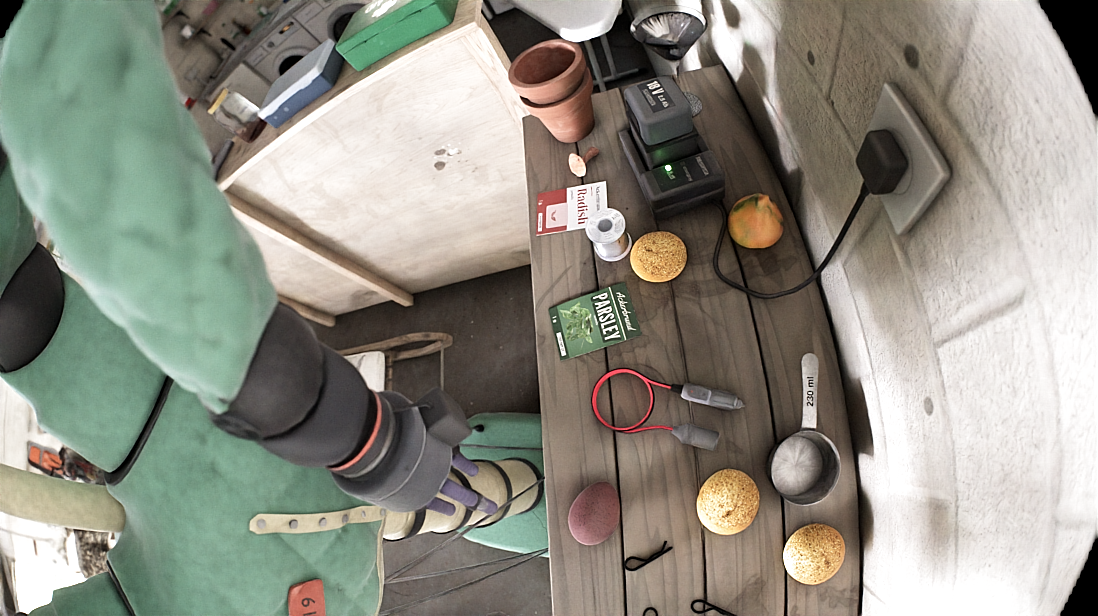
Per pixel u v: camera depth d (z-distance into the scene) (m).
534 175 0.645
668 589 0.396
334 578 0.326
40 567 1.568
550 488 0.490
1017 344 0.108
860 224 0.292
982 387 0.143
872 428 0.317
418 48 0.583
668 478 0.439
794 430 0.395
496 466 0.929
